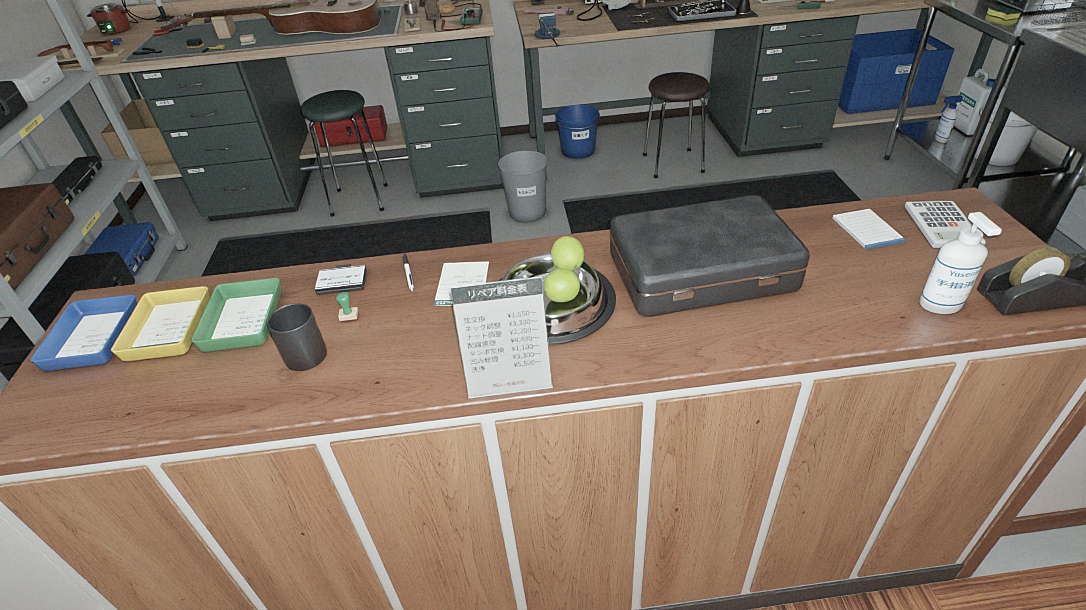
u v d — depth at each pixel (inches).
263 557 52.34
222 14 118.77
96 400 45.74
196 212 141.97
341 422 43.04
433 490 49.07
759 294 48.82
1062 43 93.17
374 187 134.11
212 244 131.53
